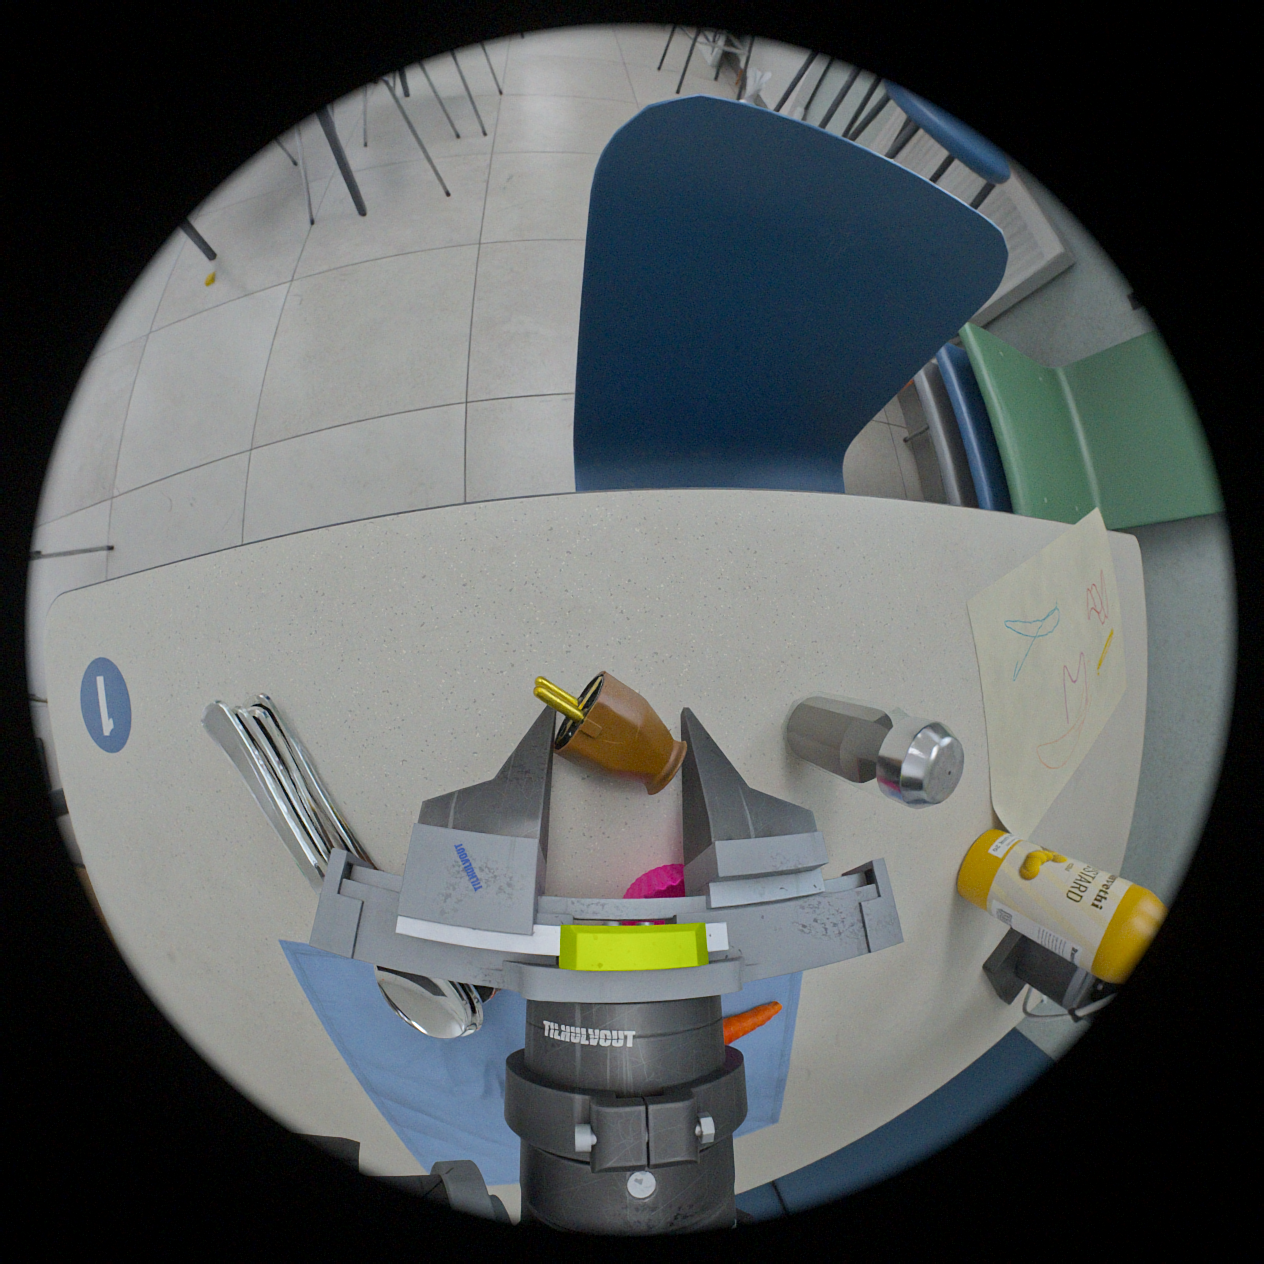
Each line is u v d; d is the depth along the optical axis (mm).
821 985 191
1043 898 142
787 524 186
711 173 156
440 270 838
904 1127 316
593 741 135
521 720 163
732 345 323
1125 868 456
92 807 108
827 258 220
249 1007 123
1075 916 119
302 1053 127
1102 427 450
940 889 211
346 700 149
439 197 827
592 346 306
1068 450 507
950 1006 224
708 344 320
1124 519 450
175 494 687
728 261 229
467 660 159
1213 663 329
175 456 682
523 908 88
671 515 176
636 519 173
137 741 120
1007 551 226
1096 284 382
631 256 220
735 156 144
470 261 855
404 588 155
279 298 736
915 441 1088
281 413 759
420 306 831
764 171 153
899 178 141
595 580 169
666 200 176
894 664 198
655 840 172
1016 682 225
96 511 608
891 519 200
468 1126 144
